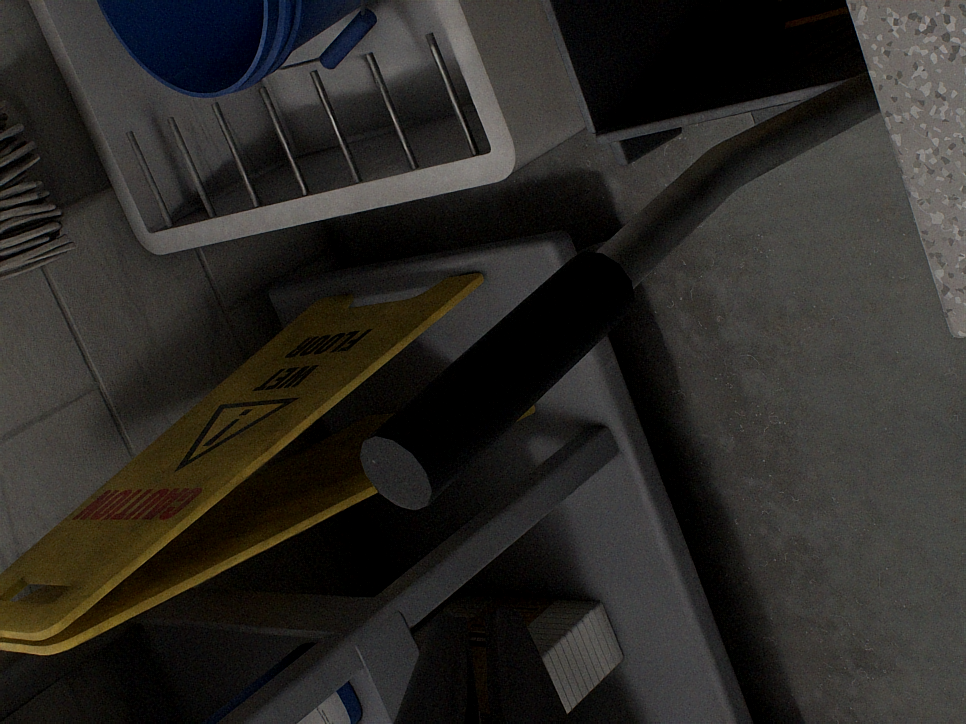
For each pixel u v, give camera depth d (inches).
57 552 59.48
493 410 21.40
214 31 68.84
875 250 61.47
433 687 4.92
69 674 69.54
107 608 55.87
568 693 69.51
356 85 73.76
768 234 64.35
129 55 72.42
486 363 21.73
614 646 71.86
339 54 66.94
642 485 66.69
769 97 36.22
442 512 75.99
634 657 71.94
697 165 25.90
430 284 69.07
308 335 69.65
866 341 63.71
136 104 72.53
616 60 40.64
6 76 69.31
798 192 62.50
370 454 20.99
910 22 17.92
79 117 71.77
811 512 69.74
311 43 74.36
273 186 71.29
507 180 72.12
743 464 70.99
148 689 70.12
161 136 73.37
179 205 73.84
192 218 71.74
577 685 69.95
